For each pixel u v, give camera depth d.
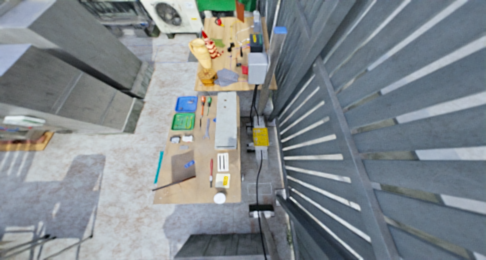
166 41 2.392
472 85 0.216
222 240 1.133
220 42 1.166
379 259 0.354
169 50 2.291
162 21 2.178
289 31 1.038
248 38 1.210
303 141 0.859
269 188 1.393
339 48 0.510
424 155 1.066
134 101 1.678
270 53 0.511
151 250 1.183
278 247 1.193
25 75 0.857
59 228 1.249
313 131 0.728
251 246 1.046
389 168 0.347
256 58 0.553
